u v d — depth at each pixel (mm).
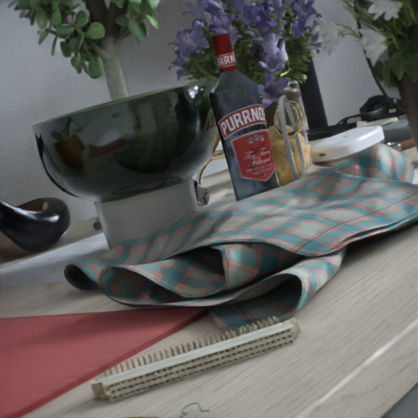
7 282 786
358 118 1801
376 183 605
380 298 430
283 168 934
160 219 782
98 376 418
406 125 1152
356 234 516
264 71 1121
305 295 433
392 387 358
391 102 1455
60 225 959
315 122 1557
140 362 391
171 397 361
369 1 830
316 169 1069
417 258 491
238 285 502
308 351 377
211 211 609
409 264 482
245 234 527
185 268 540
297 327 401
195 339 442
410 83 826
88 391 398
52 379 421
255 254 508
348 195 598
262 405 326
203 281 530
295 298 461
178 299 525
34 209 1013
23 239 928
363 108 1537
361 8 829
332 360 357
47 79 1179
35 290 708
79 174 755
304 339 395
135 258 665
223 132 732
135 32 779
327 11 1761
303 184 635
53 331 526
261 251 510
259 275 508
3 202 919
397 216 547
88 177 753
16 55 1142
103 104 732
